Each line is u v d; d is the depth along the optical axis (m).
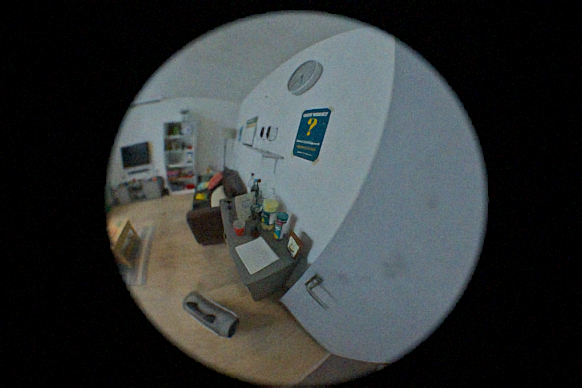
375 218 0.188
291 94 0.538
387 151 0.150
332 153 0.422
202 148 1.838
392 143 0.138
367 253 0.202
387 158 0.153
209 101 1.301
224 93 1.184
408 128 0.104
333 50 0.210
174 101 0.724
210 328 0.249
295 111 0.542
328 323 0.307
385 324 0.116
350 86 0.267
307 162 0.539
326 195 0.479
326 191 0.476
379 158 0.166
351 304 0.226
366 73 0.190
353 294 0.224
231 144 2.291
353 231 0.230
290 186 0.672
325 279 0.310
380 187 0.174
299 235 0.667
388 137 0.141
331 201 0.463
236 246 0.556
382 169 0.165
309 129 0.488
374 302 0.168
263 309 0.711
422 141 0.091
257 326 0.526
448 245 0.059
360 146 0.326
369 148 0.302
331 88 0.333
